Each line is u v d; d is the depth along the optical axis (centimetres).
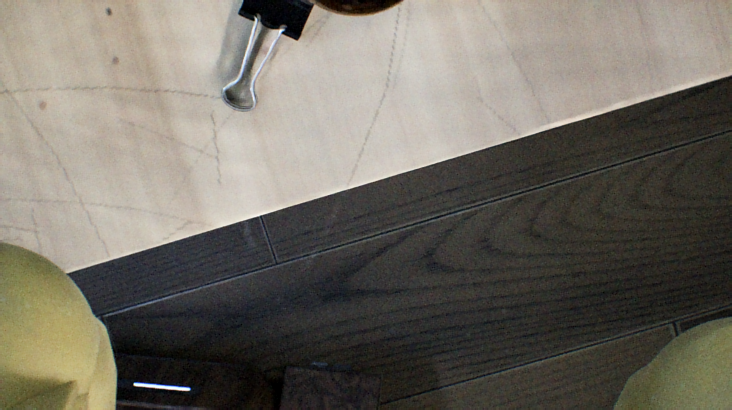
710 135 128.6
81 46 42.0
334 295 134.8
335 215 133.2
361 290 134.5
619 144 129.6
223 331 136.5
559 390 134.9
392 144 41.8
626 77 40.8
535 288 133.0
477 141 41.6
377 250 133.6
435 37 41.1
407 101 41.5
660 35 40.5
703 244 130.8
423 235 132.9
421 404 136.4
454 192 131.8
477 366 135.1
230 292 135.6
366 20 41.2
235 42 41.6
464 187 131.6
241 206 42.6
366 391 125.9
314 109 41.8
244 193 42.5
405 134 41.7
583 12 40.6
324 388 126.1
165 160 42.5
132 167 42.7
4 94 42.5
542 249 132.2
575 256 132.1
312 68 41.6
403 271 133.8
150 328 137.1
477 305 133.8
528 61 41.0
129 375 124.7
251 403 121.8
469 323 134.3
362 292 134.5
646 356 133.5
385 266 133.8
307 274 134.6
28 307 11.0
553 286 132.8
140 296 136.5
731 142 128.6
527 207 131.5
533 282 132.9
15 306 11.0
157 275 135.9
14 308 11.0
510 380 135.1
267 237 134.2
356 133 41.9
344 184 42.2
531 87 41.1
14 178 43.1
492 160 130.9
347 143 42.0
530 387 135.1
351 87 41.6
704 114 128.3
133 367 126.8
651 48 40.6
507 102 41.3
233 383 124.5
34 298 11.1
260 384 126.6
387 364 135.8
